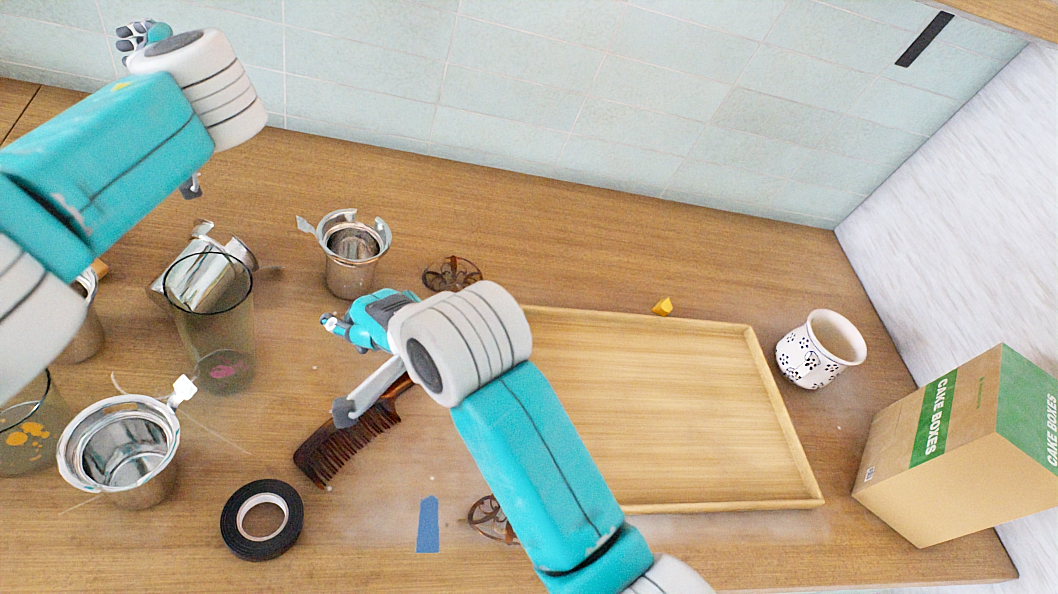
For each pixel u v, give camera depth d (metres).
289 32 0.703
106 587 0.457
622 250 0.878
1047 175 0.764
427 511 0.565
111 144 0.282
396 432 0.603
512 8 0.702
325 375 0.616
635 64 0.777
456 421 0.338
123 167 0.288
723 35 0.753
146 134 0.299
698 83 0.809
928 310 0.901
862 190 1.013
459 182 0.857
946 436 0.646
